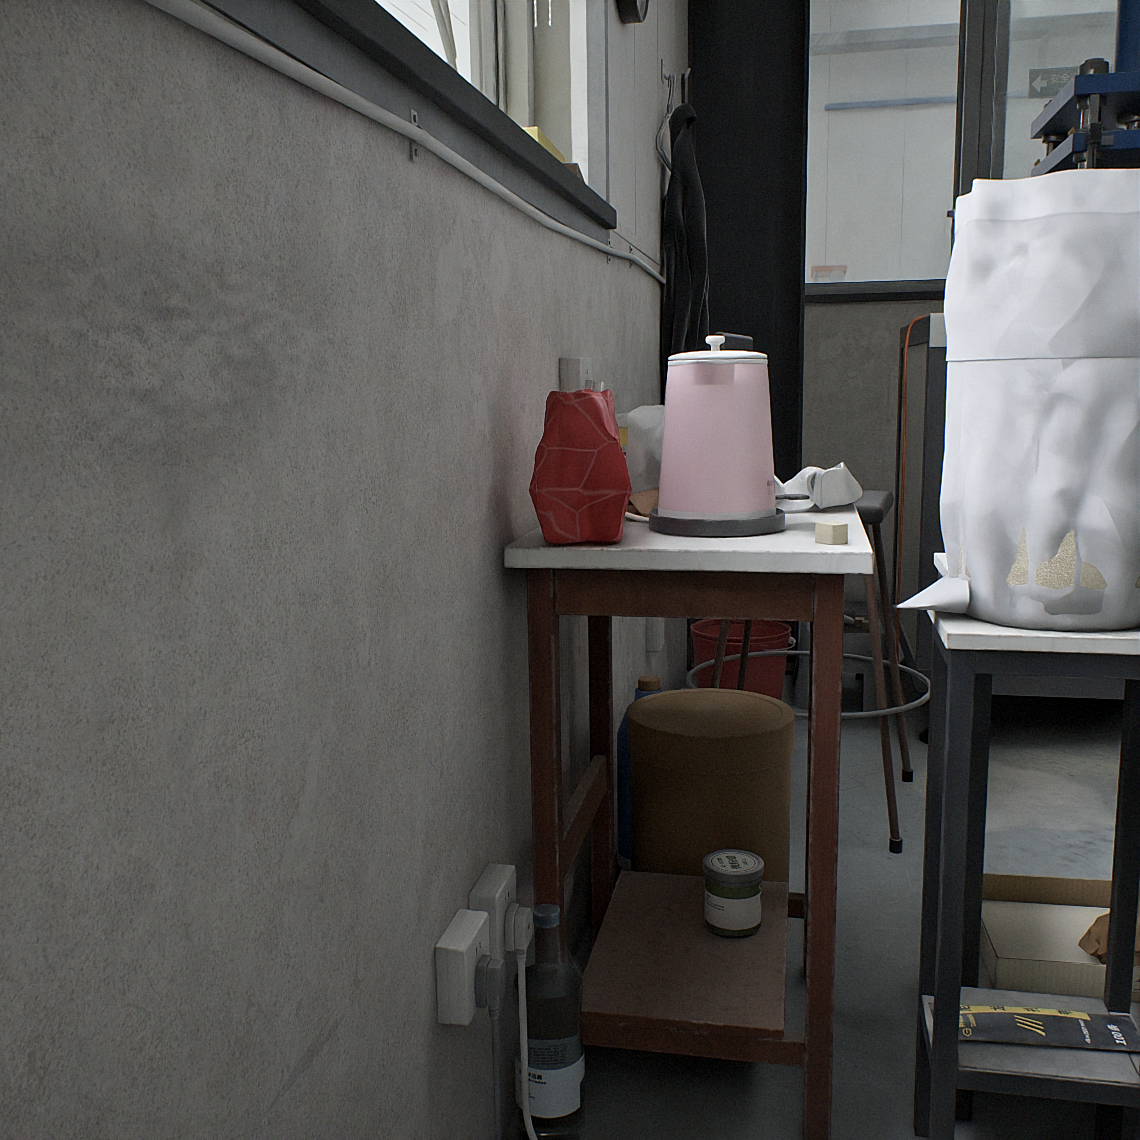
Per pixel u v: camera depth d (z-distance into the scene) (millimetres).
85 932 583
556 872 1440
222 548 715
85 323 574
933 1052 1270
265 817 779
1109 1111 1384
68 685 566
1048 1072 1242
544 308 1589
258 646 765
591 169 2043
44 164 541
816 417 4724
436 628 1140
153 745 642
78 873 577
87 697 581
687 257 2826
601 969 1569
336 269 881
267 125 764
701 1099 1521
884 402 4659
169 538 654
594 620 1791
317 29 832
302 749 836
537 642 1394
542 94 2042
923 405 2942
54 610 554
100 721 593
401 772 1046
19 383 527
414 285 1058
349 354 909
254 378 752
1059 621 1164
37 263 537
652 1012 1461
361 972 958
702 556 1304
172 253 652
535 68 2036
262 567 768
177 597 664
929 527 2832
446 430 1161
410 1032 1084
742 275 3578
